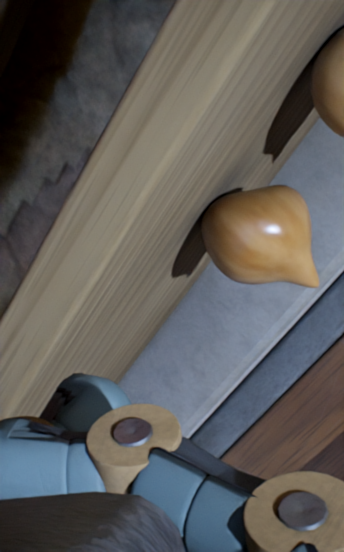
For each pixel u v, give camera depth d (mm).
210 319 498
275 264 326
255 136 312
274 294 467
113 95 468
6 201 545
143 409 135
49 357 315
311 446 708
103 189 263
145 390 550
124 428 131
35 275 295
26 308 304
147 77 239
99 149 258
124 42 451
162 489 123
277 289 465
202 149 265
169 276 389
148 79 239
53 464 130
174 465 124
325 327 654
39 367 316
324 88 281
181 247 359
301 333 668
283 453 727
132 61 452
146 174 253
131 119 247
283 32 239
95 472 129
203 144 261
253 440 739
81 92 482
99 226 270
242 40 220
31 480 131
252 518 114
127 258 295
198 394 527
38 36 478
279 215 321
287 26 237
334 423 686
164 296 421
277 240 321
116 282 310
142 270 331
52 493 131
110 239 270
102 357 410
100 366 426
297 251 325
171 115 240
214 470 125
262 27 220
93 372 422
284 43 248
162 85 237
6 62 417
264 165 370
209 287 489
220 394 520
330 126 291
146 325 445
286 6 223
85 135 494
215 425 755
